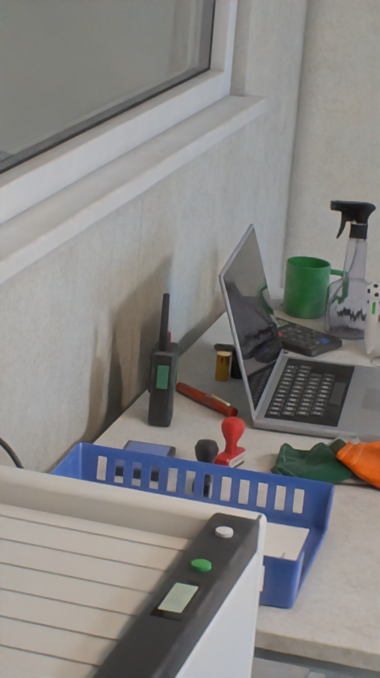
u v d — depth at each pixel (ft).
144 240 9.346
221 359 9.379
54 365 8.238
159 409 8.670
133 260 9.208
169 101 9.696
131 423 8.721
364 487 8.166
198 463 7.722
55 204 7.952
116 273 8.954
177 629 4.869
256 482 7.678
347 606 6.978
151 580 5.379
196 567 5.232
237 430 8.175
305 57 12.436
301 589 7.093
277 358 9.562
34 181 7.833
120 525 5.741
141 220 9.242
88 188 8.294
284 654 6.865
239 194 11.247
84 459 7.846
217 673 5.313
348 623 6.837
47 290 7.976
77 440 8.763
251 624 5.725
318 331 10.230
